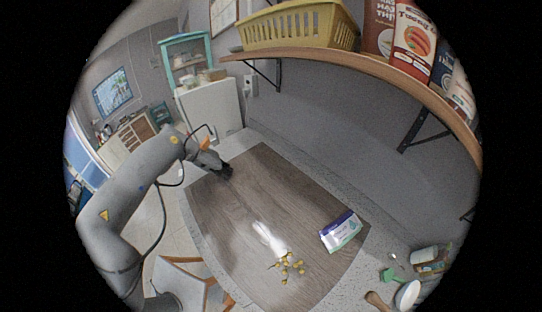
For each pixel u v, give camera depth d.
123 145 1.367
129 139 1.474
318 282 0.216
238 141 0.680
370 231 0.310
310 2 0.063
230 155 0.600
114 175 0.082
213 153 0.413
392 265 0.175
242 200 0.432
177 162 1.610
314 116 0.402
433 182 0.126
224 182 0.486
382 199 0.311
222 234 0.334
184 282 0.217
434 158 0.118
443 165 0.091
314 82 0.325
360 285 0.169
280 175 0.516
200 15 0.451
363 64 0.080
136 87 1.293
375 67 0.072
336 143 0.387
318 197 0.438
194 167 0.539
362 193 0.375
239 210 0.403
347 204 0.408
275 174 0.519
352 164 0.371
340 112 0.317
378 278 0.162
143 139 1.799
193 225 0.342
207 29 0.527
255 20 0.137
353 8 0.087
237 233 0.342
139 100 1.518
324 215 0.385
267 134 0.678
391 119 0.201
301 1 0.067
